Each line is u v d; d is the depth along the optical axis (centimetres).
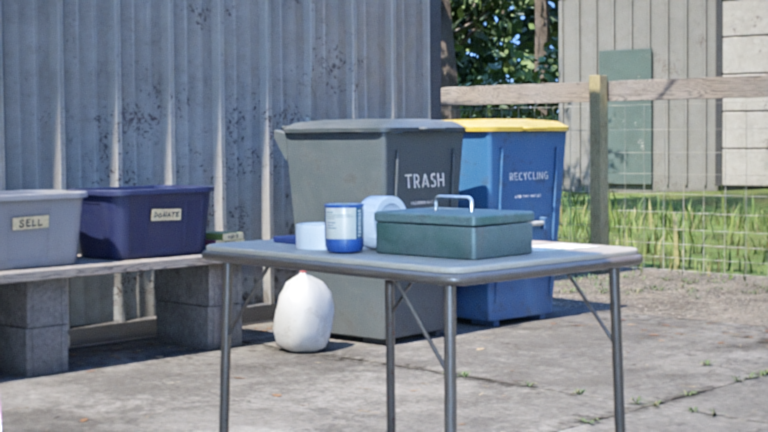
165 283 622.9
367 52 739.5
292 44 700.4
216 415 461.7
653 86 890.0
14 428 442.6
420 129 609.0
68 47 605.4
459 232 248.4
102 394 500.8
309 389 507.9
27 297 536.0
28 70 591.3
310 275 601.1
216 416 460.1
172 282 619.3
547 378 526.1
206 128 663.0
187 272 611.4
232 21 671.9
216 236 610.9
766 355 574.0
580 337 630.9
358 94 736.1
